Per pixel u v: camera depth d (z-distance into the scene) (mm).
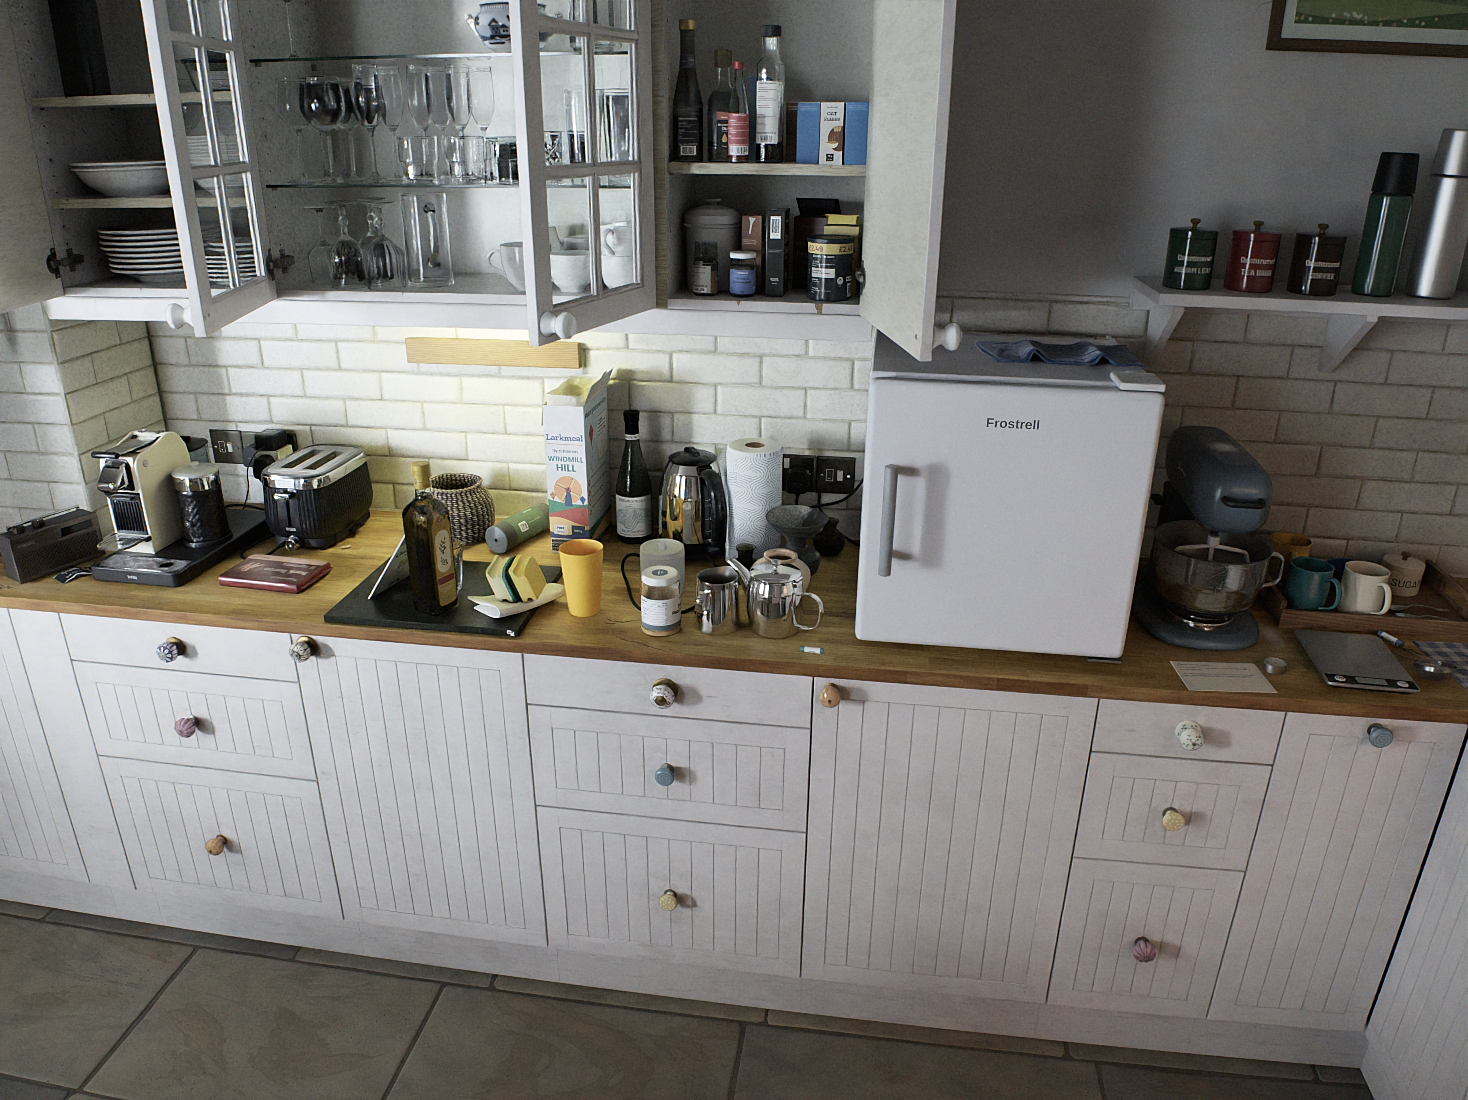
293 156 2051
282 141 2009
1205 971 1968
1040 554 1730
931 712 1841
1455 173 1767
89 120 2128
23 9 1928
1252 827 1833
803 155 1849
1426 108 1870
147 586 2091
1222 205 1991
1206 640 1848
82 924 2432
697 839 2024
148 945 2375
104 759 2188
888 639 1833
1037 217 2052
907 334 1565
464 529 2270
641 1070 2085
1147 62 1917
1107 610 1750
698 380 2276
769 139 1825
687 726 1928
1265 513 1743
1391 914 1859
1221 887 1890
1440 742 1717
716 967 2145
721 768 1953
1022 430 1656
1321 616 1933
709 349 2246
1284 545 2076
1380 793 1771
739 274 1921
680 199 1981
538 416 2362
